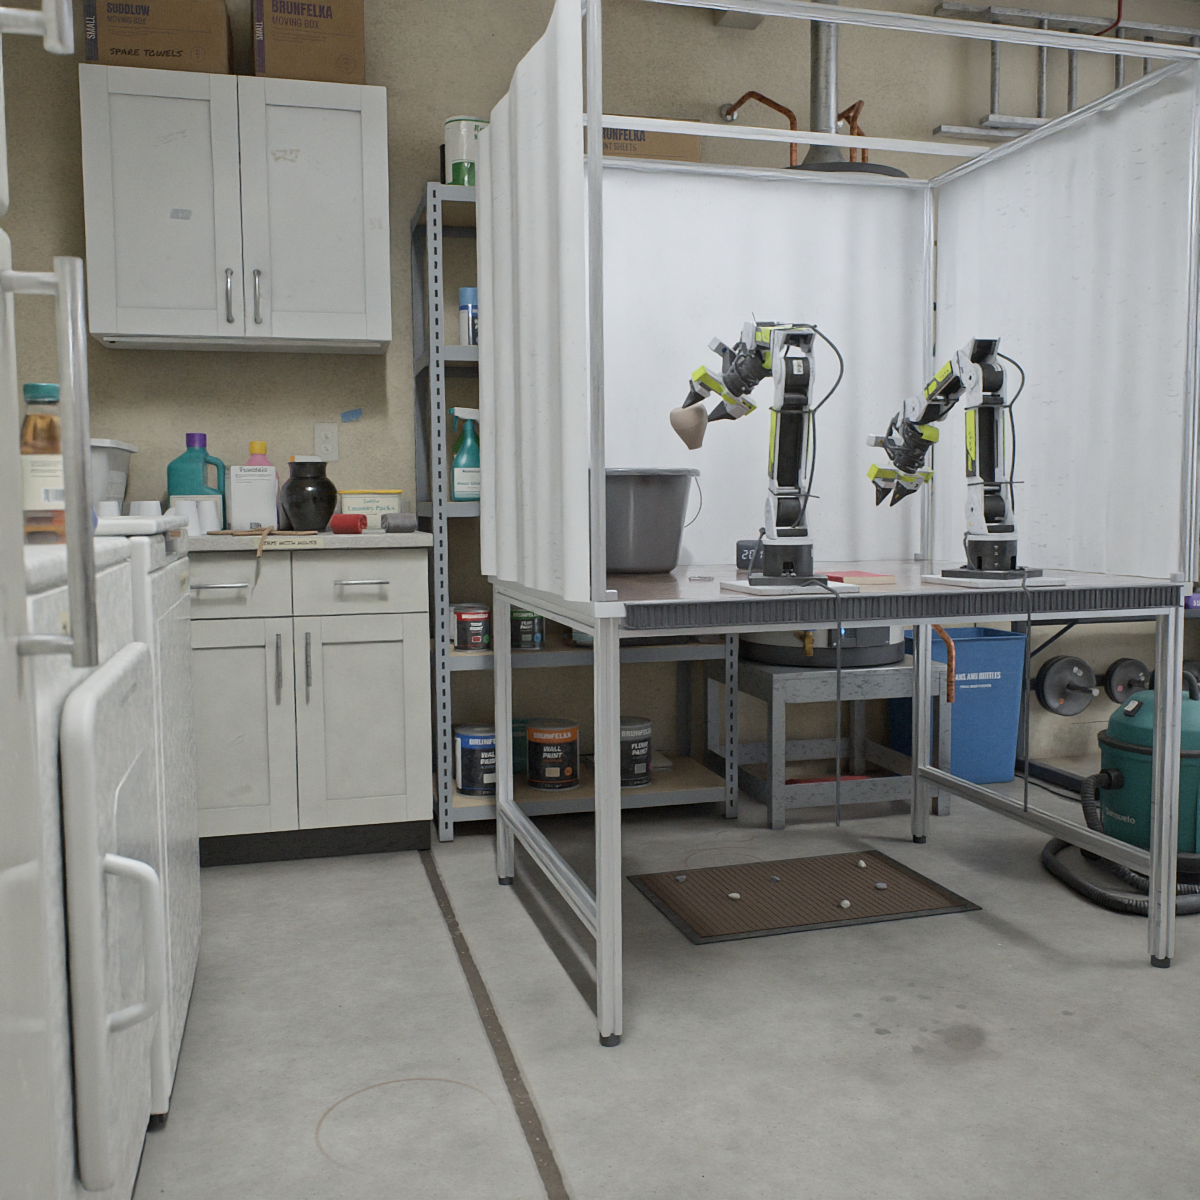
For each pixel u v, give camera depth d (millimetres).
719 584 2363
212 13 3136
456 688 3742
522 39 3649
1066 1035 2086
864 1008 2204
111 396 3425
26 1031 959
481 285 2720
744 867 3030
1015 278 2857
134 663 1456
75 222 3368
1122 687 4144
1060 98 4132
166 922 1802
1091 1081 1921
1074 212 2665
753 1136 1765
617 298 2968
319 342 3299
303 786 3071
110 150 3089
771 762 3385
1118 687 4140
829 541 3188
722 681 3759
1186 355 2291
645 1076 1952
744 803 3698
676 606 1992
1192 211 2271
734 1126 1794
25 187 3329
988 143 4074
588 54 1926
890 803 3681
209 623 2984
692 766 3780
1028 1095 1878
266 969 2416
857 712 4034
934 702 3529
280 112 3190
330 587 3053
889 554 3223
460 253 3648
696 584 2369
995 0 4043
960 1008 2200
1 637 914
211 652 2997
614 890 2039
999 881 2925
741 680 3599
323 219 3238
